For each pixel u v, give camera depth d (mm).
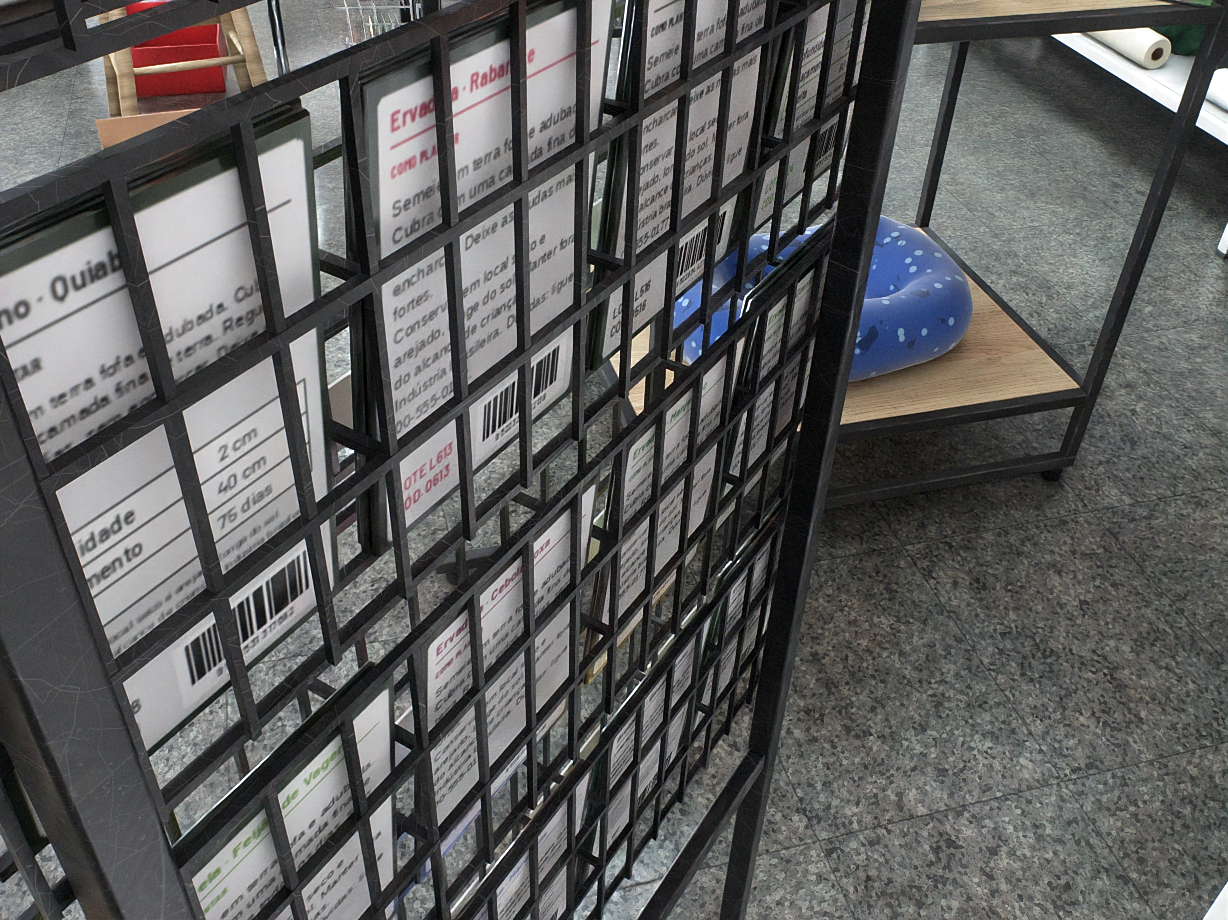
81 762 206
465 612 355
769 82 434
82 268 194
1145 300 2249
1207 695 1486
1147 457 1866
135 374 215
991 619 1578
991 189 2607
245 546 269
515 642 392
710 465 520
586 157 313
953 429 1908
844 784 1364
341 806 339
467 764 417
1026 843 1310
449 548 333
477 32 261
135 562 238
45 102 2819
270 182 224
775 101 439
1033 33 1319
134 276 199
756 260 467
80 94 2864
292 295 244
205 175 209
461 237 290
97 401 210
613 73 3079
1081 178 2665
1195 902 1260
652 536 462
